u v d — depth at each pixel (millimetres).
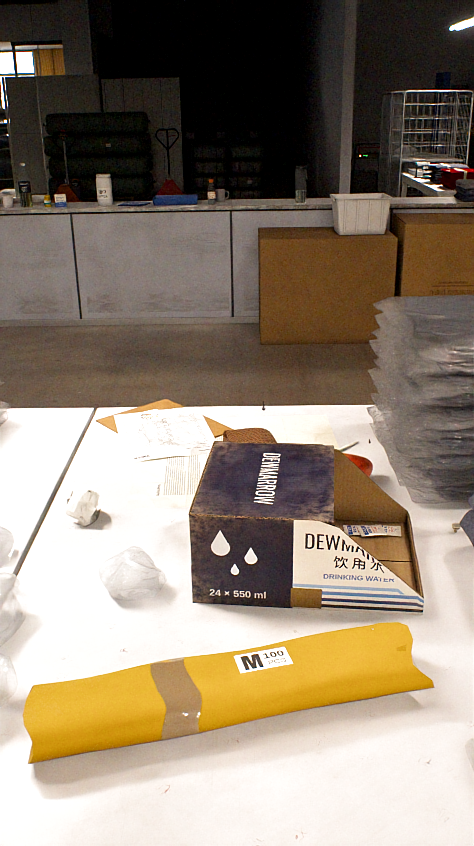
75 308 5956
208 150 12450
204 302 5927
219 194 5830
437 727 955
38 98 13556
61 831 825
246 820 836
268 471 1269
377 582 1149
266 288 5290
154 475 1613
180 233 5718
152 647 1106
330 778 886
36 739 881
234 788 875
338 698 964
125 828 828
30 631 1143
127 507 1488
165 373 4921
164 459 1684
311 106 15025
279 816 840
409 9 12030
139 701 928
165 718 913
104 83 13476
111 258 5798
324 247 5177
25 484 1584
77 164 12708
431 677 1039
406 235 5147
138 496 1529
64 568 1297
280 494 1194
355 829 822
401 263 5267
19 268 5835
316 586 1164
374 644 1013
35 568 1298
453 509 1461
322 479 1239
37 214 5665
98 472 1631
